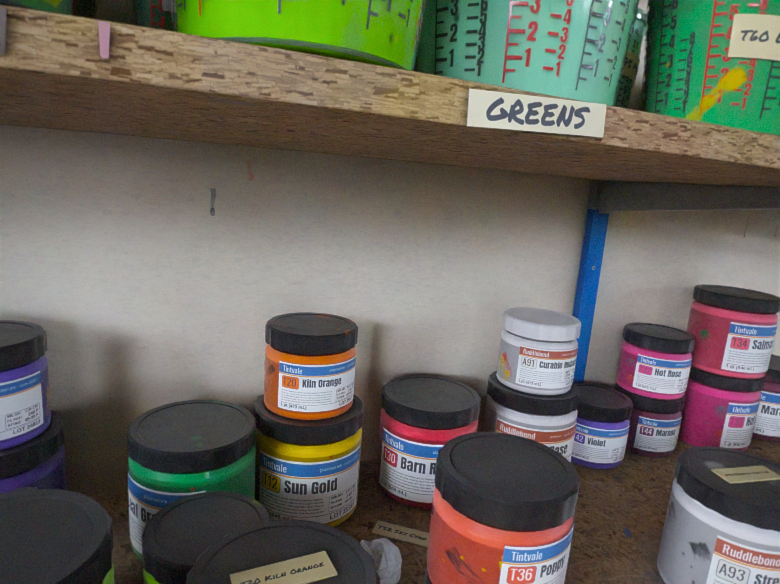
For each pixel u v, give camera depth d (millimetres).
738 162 298
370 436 706
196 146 553
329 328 541
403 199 654
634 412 756
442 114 223
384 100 212
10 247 508
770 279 963
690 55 337
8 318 519
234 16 195
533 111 236
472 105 224
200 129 364
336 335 518
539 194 729
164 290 570
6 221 502
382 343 684
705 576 460
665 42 353
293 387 517
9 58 163
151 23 400
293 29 195
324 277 636
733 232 897
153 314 571
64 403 555
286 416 526
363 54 210
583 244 770
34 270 519
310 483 525
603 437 699
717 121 333
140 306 564
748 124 326
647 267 836
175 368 591
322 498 532
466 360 740
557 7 277
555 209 744
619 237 800
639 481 687
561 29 281
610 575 509
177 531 396
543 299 769
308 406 520
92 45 171
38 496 282
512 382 650
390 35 211
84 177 519
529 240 738
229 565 324
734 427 771
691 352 802
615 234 796
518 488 329
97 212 530
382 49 212
